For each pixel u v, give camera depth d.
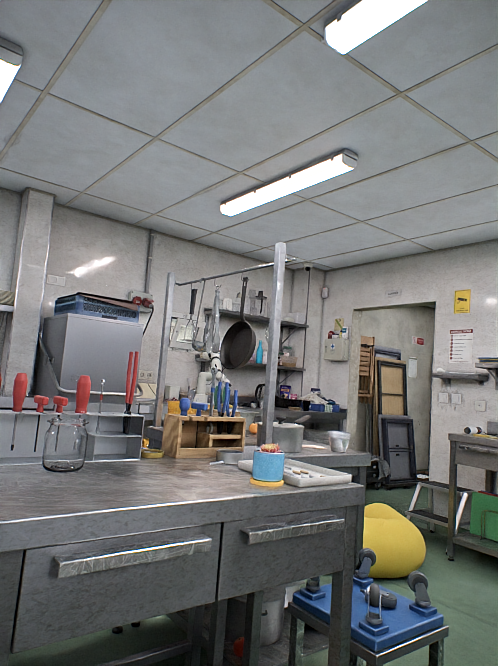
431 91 2.265
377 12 1.712
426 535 4.196
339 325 5.492
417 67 2.110
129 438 1.512
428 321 7.526
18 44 2.177
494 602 2.925
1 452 1.311
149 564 0.954
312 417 4.925
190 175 3.382
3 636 0.799
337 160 2.864
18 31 2.094
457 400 4.291
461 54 2.016
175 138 2.883
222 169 3.246
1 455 1.310
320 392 5.493
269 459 1.218
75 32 2.066
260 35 1.990
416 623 1.467
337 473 1.384
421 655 2.256
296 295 5.745
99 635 2.201
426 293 4.680
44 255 3.922
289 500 1.163
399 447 6.442
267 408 1.744
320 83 2.264
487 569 3.485
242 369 5.332
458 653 2.305
